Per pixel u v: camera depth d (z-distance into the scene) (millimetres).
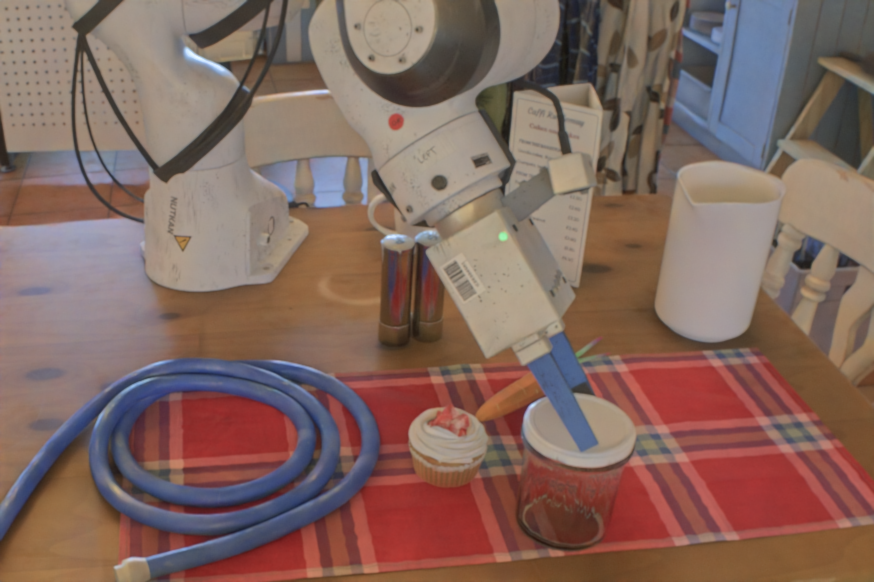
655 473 833
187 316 1076
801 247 2324
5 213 3211
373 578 747
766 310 1064
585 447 693
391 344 1012
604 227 1242
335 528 791
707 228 928
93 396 955
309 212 1291
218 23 964
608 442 712
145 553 774
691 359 981
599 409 746
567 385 684
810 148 2922
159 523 783
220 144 1041
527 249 679
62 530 799
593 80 1847
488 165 685
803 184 1210
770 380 947
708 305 972
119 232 1259
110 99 1009
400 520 797
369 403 931
